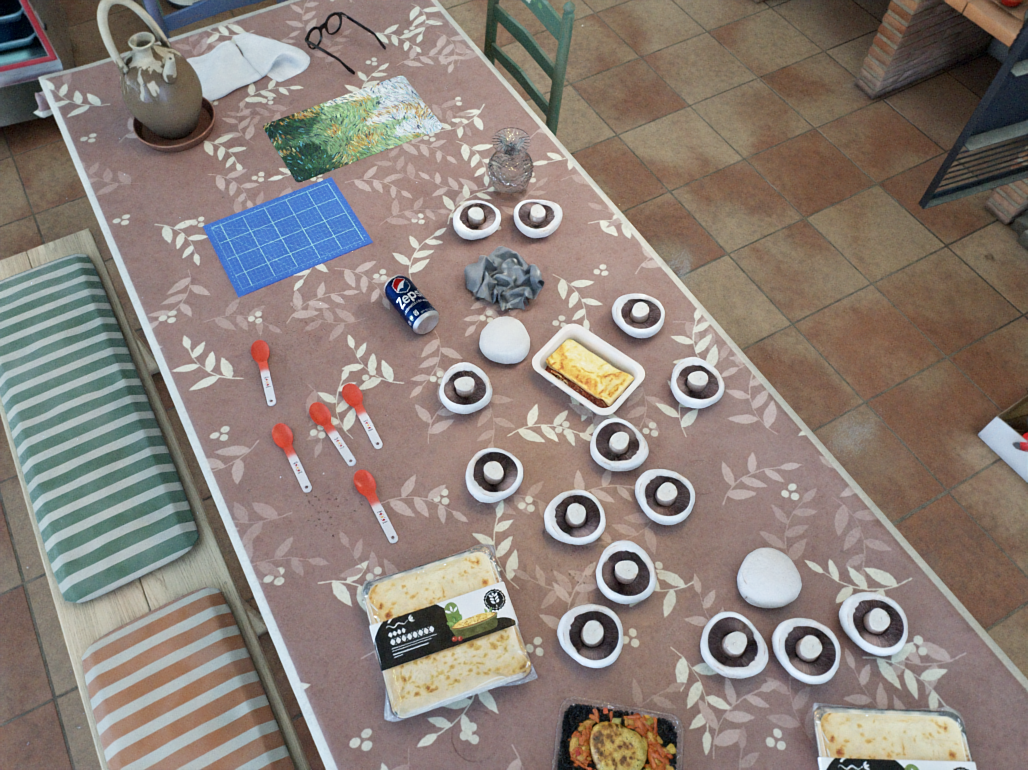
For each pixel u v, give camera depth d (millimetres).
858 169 2914
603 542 1401
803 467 1468
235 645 1577
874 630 1283
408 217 1791
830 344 2523
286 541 1401
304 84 2022
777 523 1418
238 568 2160
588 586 1361
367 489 1450
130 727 1489
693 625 1327
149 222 1784
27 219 2806
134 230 1769
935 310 2589
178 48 2088
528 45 2170
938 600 1340
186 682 1530
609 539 1404
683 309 1650
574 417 1529
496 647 1272
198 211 1803
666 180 2890
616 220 1775
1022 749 1226
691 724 1249
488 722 1252
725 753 1228
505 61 2309
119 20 3377
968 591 2120
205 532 1734
